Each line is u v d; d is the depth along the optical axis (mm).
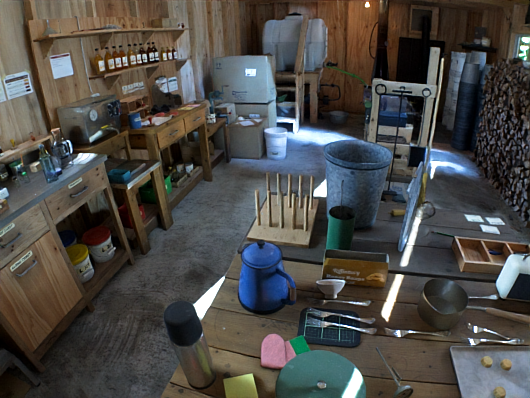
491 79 3178
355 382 592
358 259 968
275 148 3835
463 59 4459
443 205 2812
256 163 3881
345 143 1359
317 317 861
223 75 4046
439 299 871
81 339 1604
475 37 4762
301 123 5477
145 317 1780
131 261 2198
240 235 2530
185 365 614
